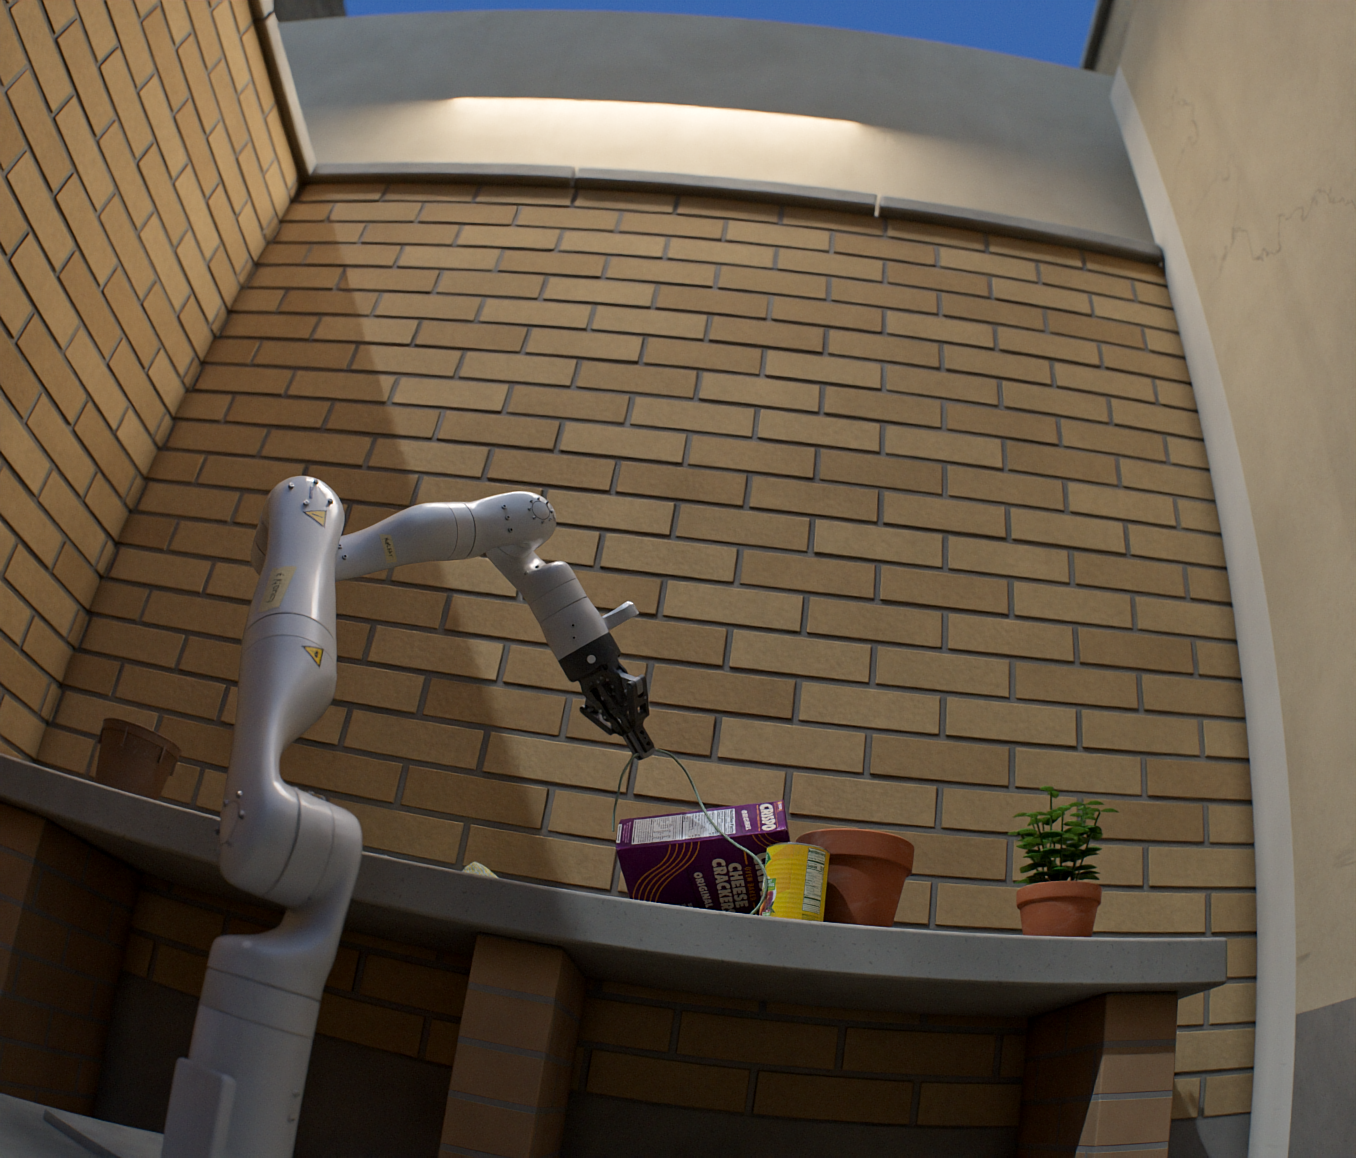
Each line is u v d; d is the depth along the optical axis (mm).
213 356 1918
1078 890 1156
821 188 2130
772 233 2083
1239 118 1618
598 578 1650
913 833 1430
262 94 1916
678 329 1933
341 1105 1205
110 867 1269
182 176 1690
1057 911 1153
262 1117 581
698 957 1019
